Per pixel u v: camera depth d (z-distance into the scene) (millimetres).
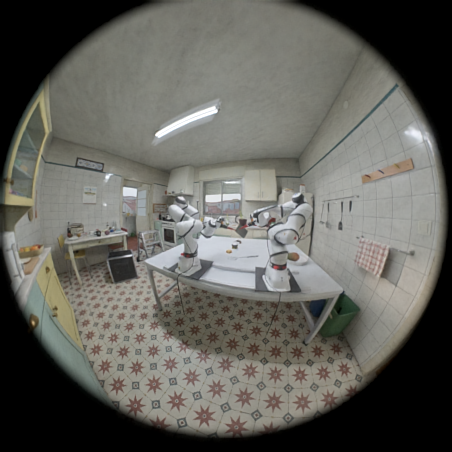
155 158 2217
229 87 684
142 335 469
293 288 470
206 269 750
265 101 820
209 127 1372
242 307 1006
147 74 385
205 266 796
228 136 1612
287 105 799
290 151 1845
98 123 663
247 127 1346
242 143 1811
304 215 553
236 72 505
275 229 600
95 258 1252
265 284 553
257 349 468
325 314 375
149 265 781
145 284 1219
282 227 553
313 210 1547
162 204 3242
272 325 696
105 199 1547
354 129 409
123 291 925
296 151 1792
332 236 968
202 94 768
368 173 404
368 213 443
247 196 2232
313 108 705
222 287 588
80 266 909
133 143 1433
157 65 333
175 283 1153
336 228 902
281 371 234
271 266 584
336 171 851
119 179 1822
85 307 395
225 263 925
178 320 760
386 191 257
